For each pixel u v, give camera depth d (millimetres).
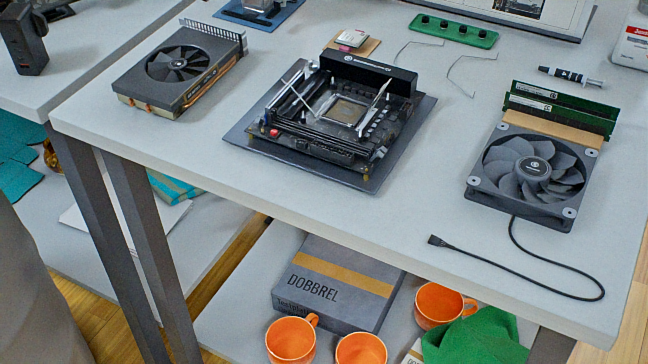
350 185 738
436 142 800
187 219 1592
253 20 1001
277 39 971
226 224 1578
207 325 1377
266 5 1009
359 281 1376
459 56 929
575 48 937
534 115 811
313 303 1339
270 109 803
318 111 810
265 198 739
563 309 625
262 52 947
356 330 1307
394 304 1404
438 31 973
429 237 693
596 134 785
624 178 749
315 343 1269
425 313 1369
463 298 1332
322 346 1335
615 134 803
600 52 929
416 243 687
